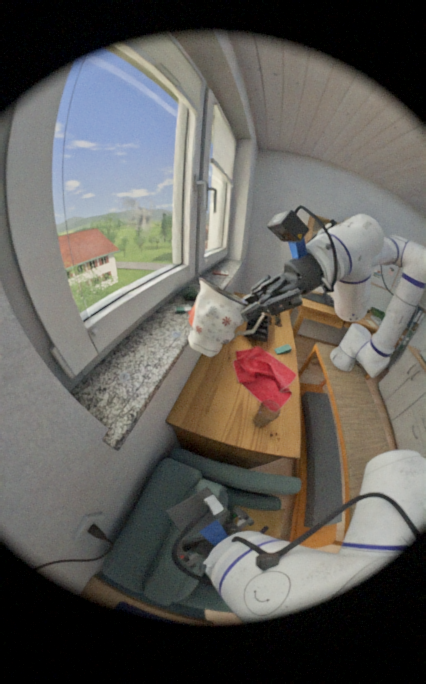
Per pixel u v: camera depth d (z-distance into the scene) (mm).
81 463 147
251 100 330
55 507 71
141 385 297
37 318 169
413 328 989
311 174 973
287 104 286
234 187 948
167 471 350
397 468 56
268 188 1244
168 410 492
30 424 83
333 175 871
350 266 203
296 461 761
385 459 81
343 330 1783
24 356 85
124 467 266
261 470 811
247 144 693
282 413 504
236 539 74
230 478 415
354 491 251
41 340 181
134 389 287
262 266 1784
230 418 495
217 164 526
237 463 615
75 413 148
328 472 561
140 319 461
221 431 455
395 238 314
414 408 581
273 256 1669
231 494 460
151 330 445
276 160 1017
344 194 940
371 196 784
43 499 60
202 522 101
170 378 452
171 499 279
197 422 478
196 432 449
